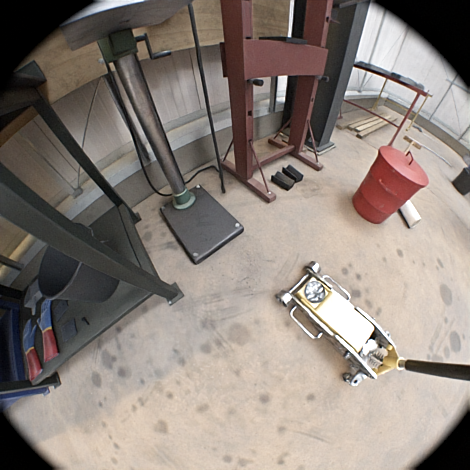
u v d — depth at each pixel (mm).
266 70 468
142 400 530
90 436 401
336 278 737
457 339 452
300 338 634
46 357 426
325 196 977
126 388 553
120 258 392
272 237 865
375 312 636
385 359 407
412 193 563
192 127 959
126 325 697
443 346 465
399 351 526
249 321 687
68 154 627
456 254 690
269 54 409
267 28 503
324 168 1111
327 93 850
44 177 593
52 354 435
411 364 291
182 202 904
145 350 642
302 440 418
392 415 385
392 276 703
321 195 983
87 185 792
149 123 484
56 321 534
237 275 786
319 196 979
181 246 879
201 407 523
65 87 304
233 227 850
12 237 589
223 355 627
